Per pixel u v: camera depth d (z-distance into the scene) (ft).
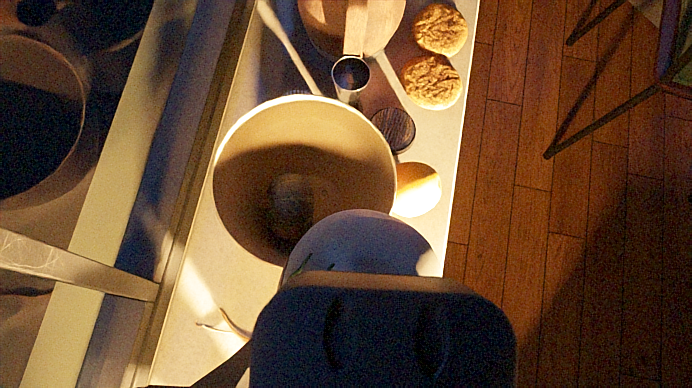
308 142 1.896
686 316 4.617
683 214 4.887
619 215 4.845
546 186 4.881
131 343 1.610
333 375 0.285
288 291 0.286
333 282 0.305
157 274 1.696
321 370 0.285
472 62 5.205
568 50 5.312
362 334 0.286
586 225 4.798
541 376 4.397
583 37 5.367
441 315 0.289
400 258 0.711
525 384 4.370
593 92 5.194
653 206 4.892
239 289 1.875
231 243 1.920
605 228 4.801
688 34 3.615
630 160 5.010
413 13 2.245
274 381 0.284
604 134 5.071
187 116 1.831
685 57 3.256
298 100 1.696
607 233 4.788
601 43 5.361
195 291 1.864
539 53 5.281
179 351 1.804
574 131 5.060
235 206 1.757
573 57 5.295
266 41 2.163
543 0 5.465
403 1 1.932
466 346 0.286
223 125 2.048
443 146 2.080
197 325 1.832
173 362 1.793
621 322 4.571
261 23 2.186
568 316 4.553
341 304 0.288
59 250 1.073
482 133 4.997
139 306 1.643
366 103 2.112
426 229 1.980
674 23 3.689
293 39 2.174
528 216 4.787
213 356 1.806
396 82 2.147
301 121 1.808
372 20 1.856
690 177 4.998
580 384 4.398
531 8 5.428
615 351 4.493
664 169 5.005
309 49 2.165
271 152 1.876
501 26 5.344
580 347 4.485
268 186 1.833
